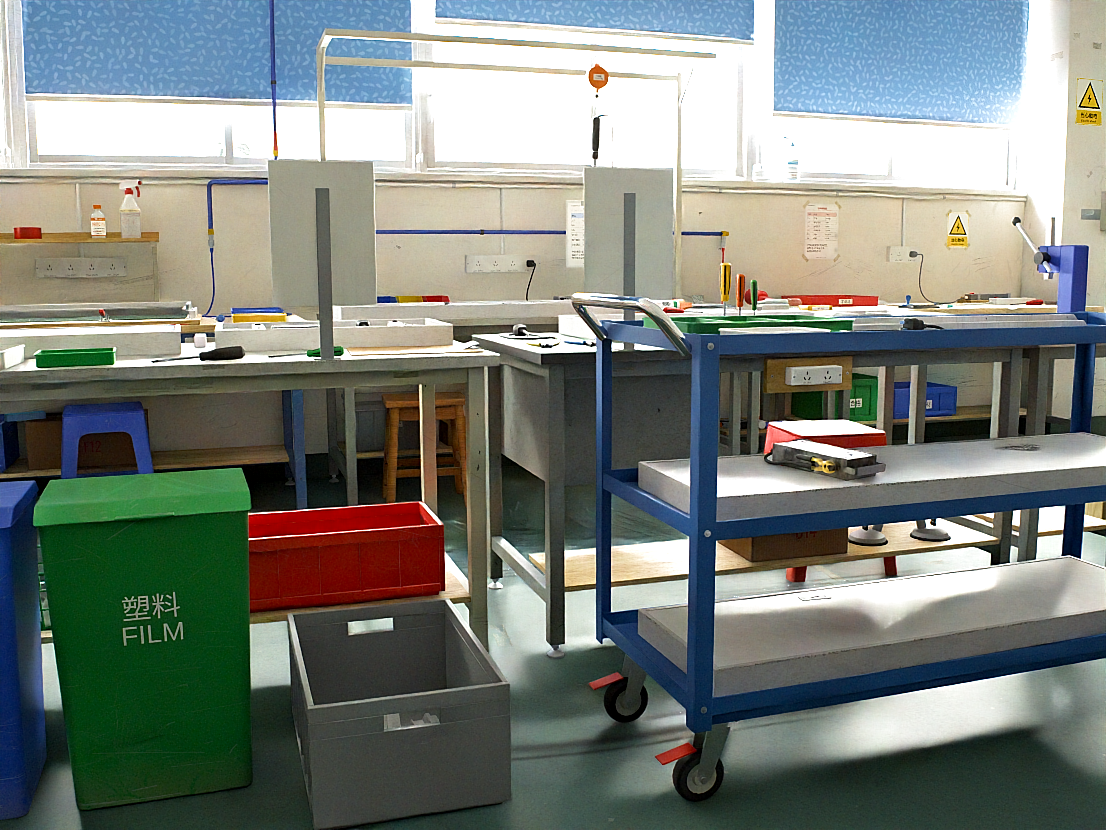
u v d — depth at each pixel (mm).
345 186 2291
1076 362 2600
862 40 5414
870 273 5675
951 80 5616
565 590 2611
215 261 4618
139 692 1860
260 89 4529
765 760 2066
